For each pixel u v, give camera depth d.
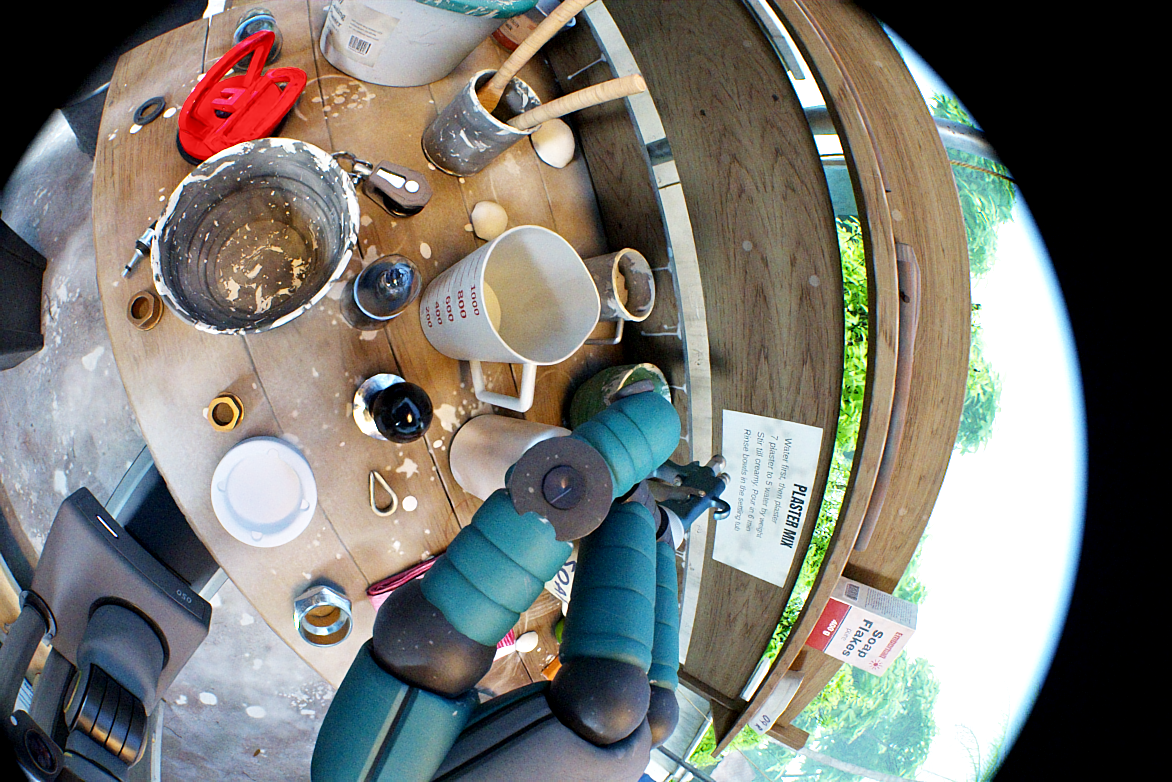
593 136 0.347
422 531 0.382
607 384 0.395
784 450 0.376
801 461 0.359
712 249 0.332
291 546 0.295
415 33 0.132
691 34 0.142
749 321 0.343
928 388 0.176
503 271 0.316
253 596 0.277
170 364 0.192
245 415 0.247
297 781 1.150
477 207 0.308
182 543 0.620
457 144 0.237
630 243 0.418
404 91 0.223
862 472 0.193
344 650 0.351
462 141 0.231
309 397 0.279
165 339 0.184
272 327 0.174
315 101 0.179
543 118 0.188
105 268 0.120
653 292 0.376
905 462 0.227
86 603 0.192
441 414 0.362
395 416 0.244
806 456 0.350
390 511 0.343
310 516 0.280
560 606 0.575
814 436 0.330
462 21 0.126
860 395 1.515
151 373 0.182
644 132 0.766
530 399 0.273
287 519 0.283
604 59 0.242
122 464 0.618
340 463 0.311
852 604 0.276
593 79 0.278
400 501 0.358
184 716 0.773
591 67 0.263
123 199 0.103
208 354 0.213
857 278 1.407
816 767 7.679
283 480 0.276
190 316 0.143
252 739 0.988
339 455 0.309
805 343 0.295
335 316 0.275
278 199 0.189
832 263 0.221
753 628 0.533
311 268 0.236
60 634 0.145
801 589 2.990
